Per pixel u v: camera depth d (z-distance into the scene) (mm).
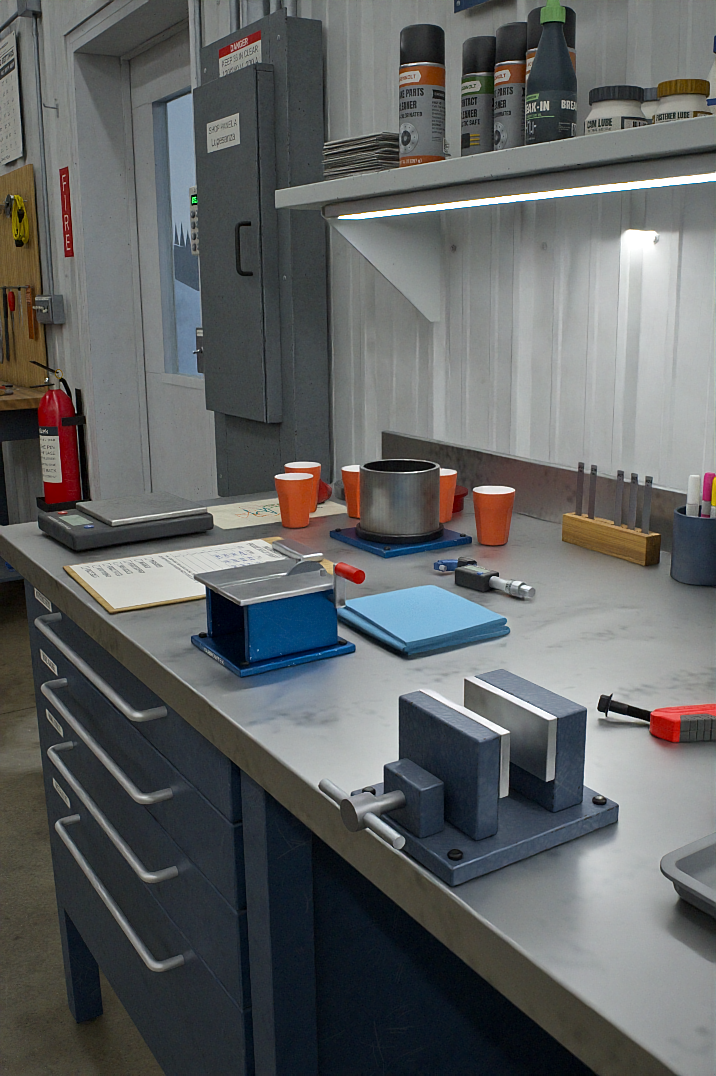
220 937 1075
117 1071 1689
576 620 1123
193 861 1115
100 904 1493
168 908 1215
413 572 1319
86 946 1767
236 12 2184
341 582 997
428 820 654
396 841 612
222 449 2429
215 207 2187
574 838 678
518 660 1005
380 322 1984
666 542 1393
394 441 1926
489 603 1187
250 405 2170
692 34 1285
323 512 1674
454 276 1771
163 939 1251
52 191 3605
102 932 1508
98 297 3462
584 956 557
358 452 2118
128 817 1303
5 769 2790
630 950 561
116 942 1447
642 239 1403
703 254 1323
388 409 2002
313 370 2119
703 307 1335
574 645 1045
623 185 1089
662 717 822
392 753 808
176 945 1210
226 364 2244
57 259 3655
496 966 585
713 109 1151
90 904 1546
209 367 2323
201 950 1134
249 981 1052
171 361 3444
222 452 2431
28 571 1429
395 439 1923
